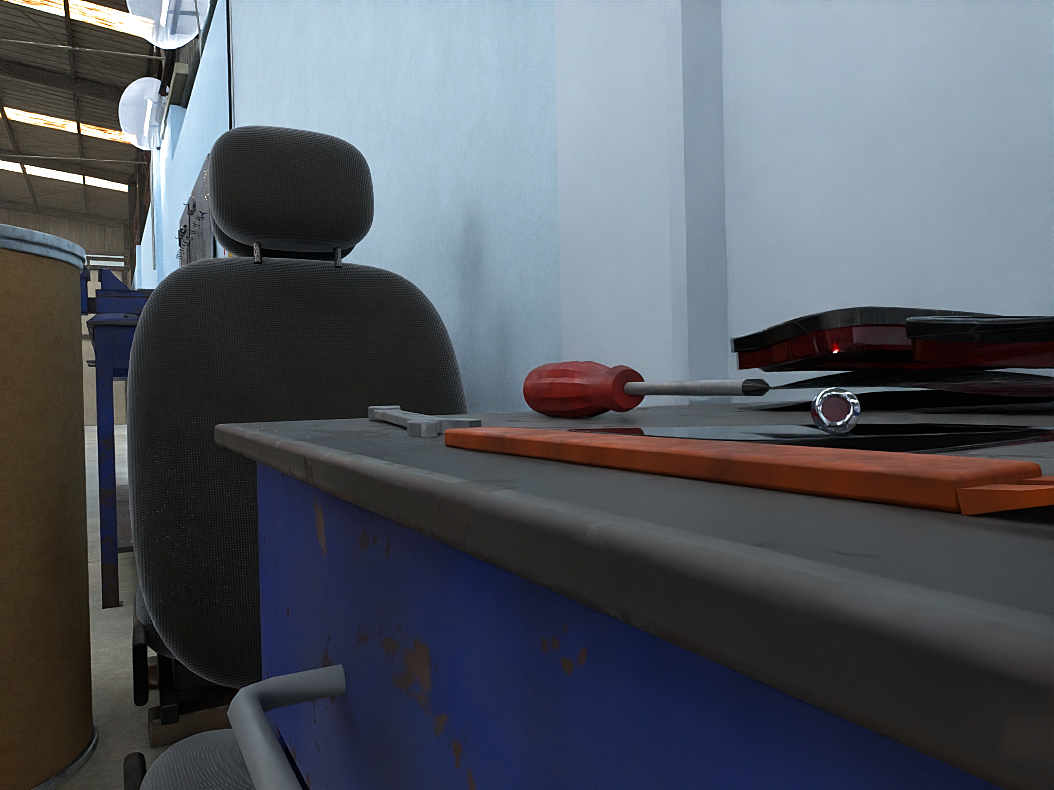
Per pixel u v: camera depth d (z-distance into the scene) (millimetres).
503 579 151
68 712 1324
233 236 1168
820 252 763
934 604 62
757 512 107
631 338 923
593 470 164
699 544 87
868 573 72
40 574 1266
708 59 867
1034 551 80
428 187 1669
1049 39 575
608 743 120
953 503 102
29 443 1250
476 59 1443
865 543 85
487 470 169
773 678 74
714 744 99
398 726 209
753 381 286
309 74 2580
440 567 179
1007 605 61
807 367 471
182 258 6227
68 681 1326
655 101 872
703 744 101
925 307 667
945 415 360
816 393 771
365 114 2050
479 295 1457
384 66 1905
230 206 1134
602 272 973
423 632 190
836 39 740
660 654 108
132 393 1024
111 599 2359
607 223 961
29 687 1241
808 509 108
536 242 1261
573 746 129
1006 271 606
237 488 1032
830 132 749
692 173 856
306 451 247
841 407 190
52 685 1286
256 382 1094
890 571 73
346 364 1169
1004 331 336
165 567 963
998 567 73
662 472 151
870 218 712
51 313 1302
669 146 854
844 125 735
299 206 1170
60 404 1321
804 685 70
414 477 162
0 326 1207
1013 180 600
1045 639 54
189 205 5803
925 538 87
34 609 1253
